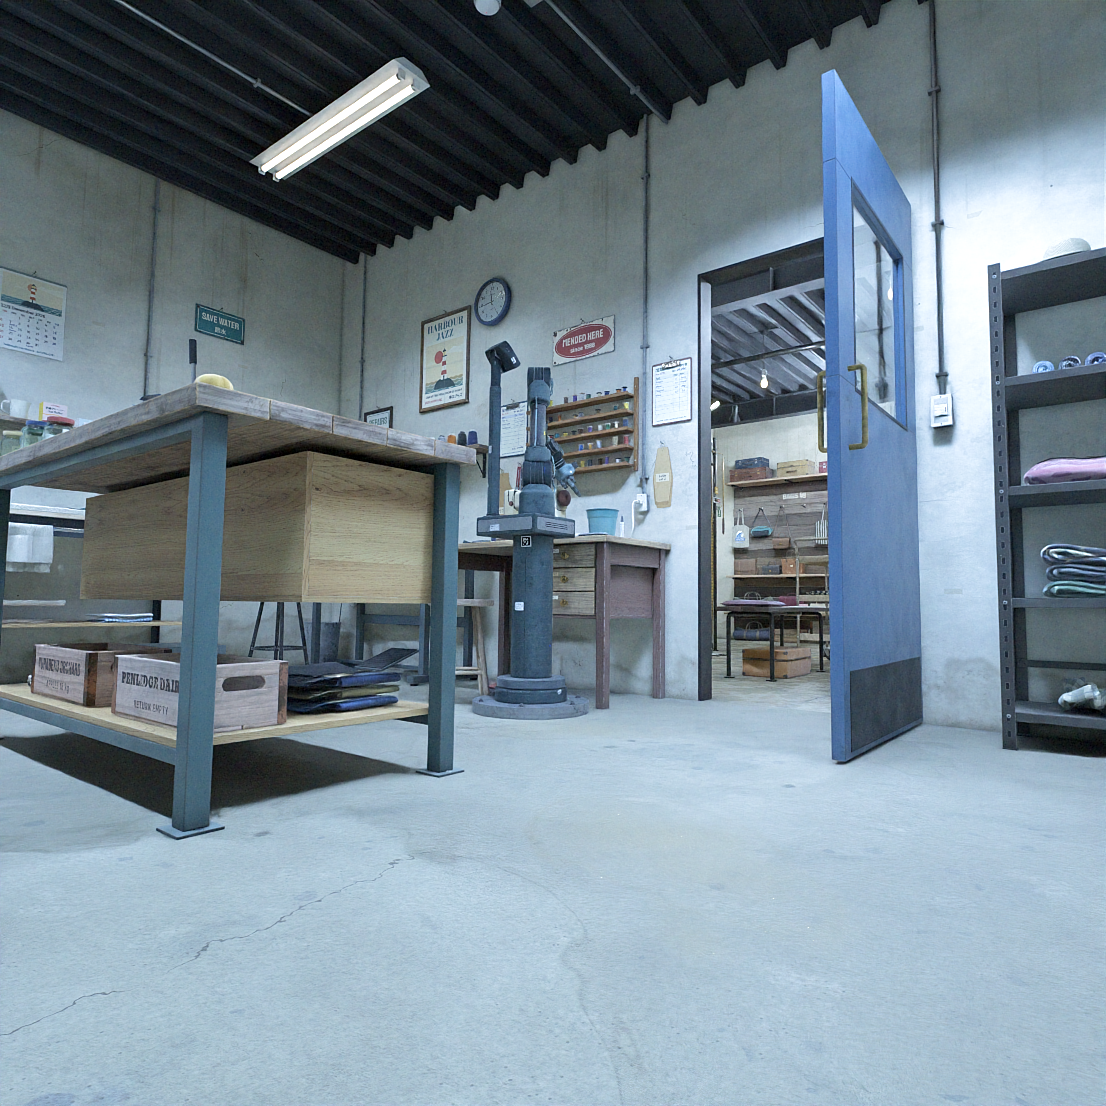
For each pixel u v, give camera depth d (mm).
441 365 4642
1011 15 2757
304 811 1532
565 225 4079
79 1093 652
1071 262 2283
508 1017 780
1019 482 2636
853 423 2207
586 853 1295
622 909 1059
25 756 2028
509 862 1245
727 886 1151
